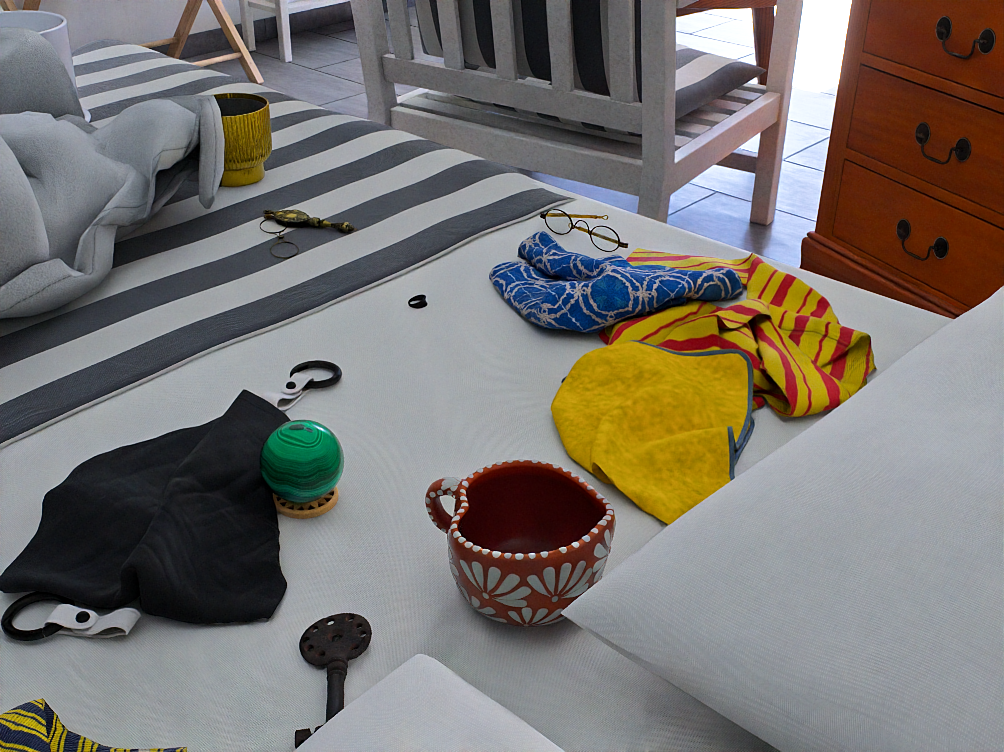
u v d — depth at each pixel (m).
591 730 0.650
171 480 0.785
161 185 1.229
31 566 0.750
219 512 0.777
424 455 0.883
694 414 0.908
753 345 0.969
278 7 3.553
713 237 2.481
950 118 1.762
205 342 1.026
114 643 0.706
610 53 1.915
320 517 0.814
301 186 1.358
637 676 0.686
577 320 1.030
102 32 3.429
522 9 1.994
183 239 1.224
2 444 0.884
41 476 0.855
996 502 0.623
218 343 1.025
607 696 0.672
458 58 2.103
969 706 0.532
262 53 3.725
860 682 0.557
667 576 0.633
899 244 1.919
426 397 0.957
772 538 0.637
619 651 0.632
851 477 0.666
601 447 0.848
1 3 2.993
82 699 0.666
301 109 1.620
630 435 0.884
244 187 1.355
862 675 0.559
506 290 1.107
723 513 0.663
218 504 0.783
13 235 0.985
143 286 1.126
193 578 0.732
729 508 0.666
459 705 0.534
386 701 0.542
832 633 0.580
